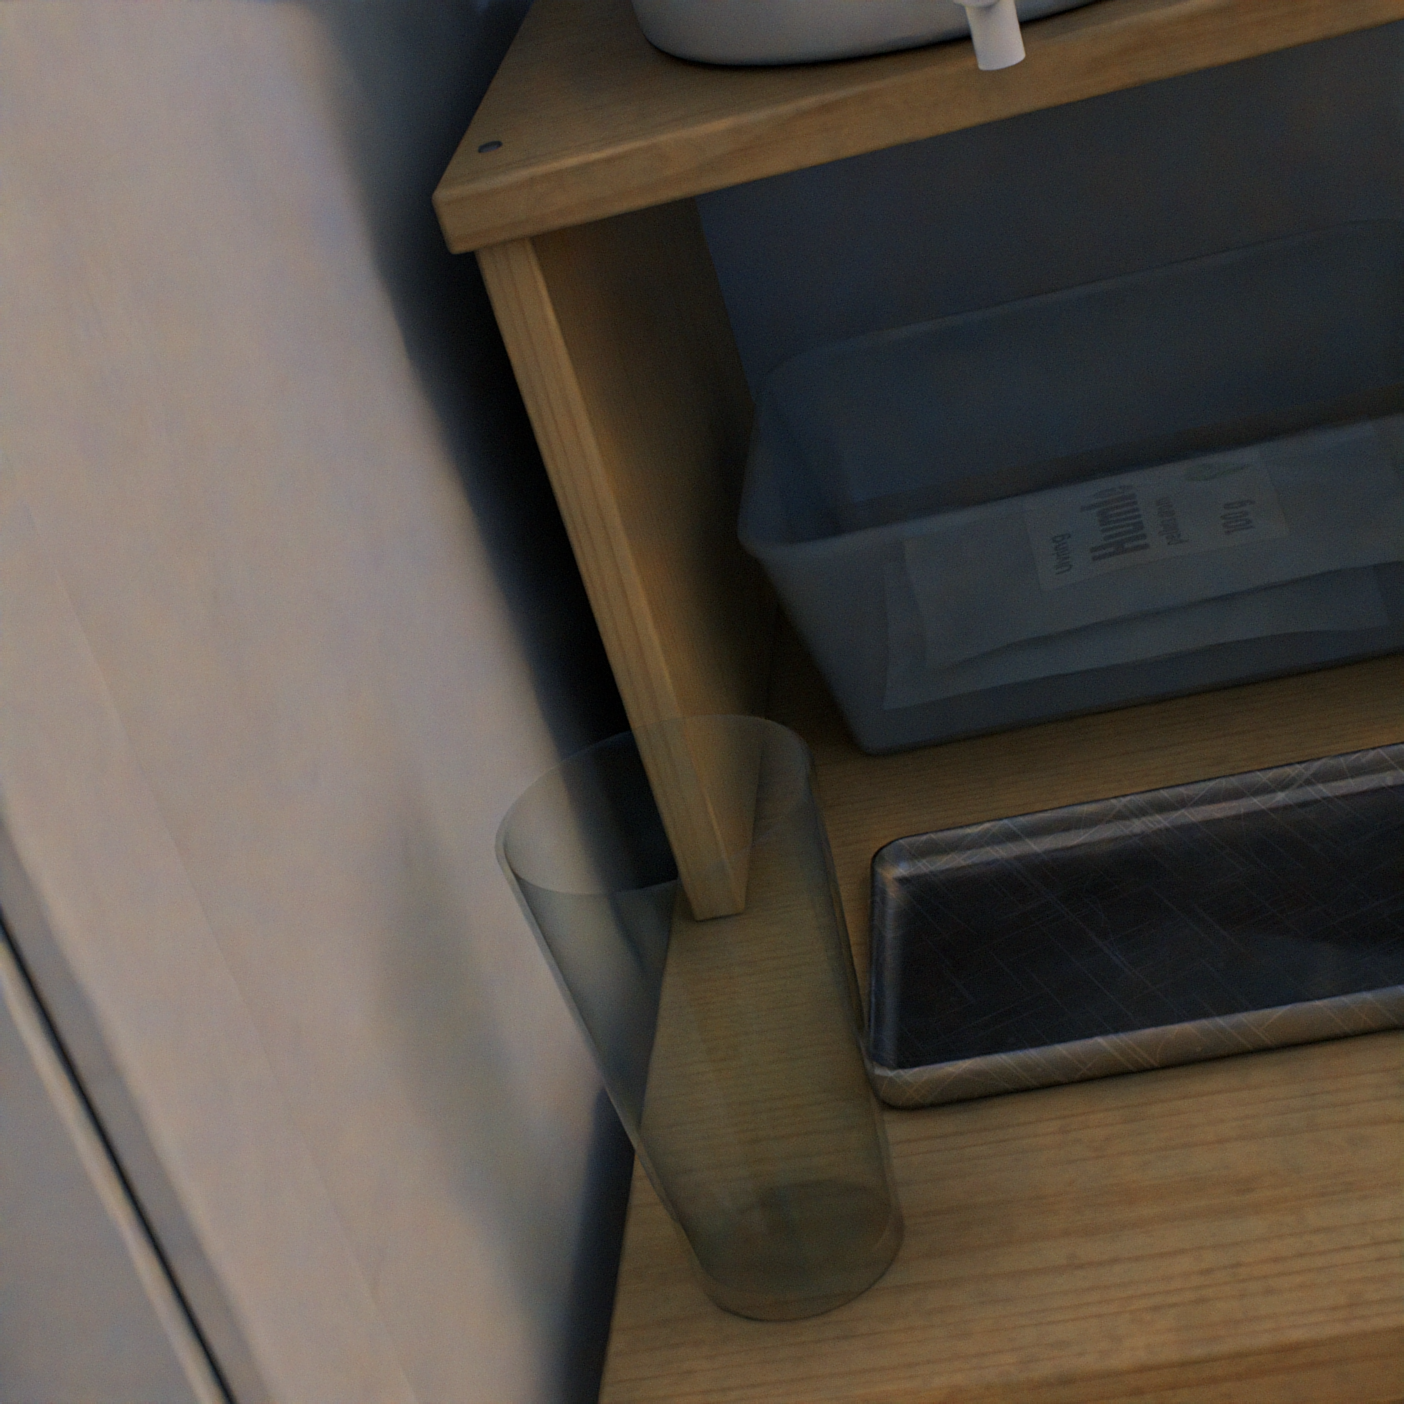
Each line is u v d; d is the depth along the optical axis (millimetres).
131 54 607
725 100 751
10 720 452
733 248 1120
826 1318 693
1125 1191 703
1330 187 1083
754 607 1018
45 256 536
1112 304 1117
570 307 801
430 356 806
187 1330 500
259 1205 515
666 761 850
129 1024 474
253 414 639
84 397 541
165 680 553
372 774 672
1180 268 1106
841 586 1076
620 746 950
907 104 725
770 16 749
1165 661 947
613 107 780
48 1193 479
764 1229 732
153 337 585
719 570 959
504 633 826
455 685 761
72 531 522
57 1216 482
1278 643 935
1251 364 1124
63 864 461
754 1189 748
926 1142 745
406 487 753
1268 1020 729
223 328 631
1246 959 773
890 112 727
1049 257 1109
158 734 543
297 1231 531
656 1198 757
